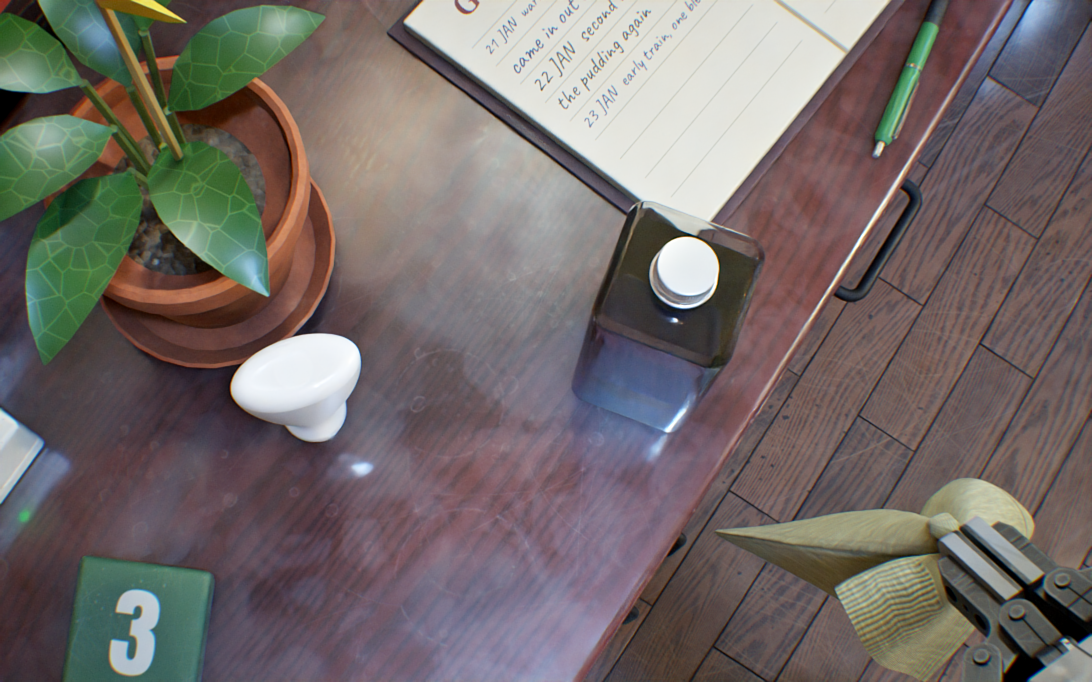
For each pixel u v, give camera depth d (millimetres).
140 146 678
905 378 1590
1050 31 1709
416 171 781
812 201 784
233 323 733
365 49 798
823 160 790
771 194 784
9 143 546
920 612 480
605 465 743
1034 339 1607
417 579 725
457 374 753
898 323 1606
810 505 1550
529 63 785
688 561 1531
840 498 1553
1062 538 1550
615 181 770
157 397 744
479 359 755
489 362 755
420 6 792
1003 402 1587
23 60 545
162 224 668
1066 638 409
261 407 634
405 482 737
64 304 551
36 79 545
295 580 723
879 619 484
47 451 735
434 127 787
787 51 792
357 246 769
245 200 539
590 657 719
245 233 538
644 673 1499
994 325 1610
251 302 696
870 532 515
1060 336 1609
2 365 745
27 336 750
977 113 1676
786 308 768
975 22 816
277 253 641
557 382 753
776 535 575
